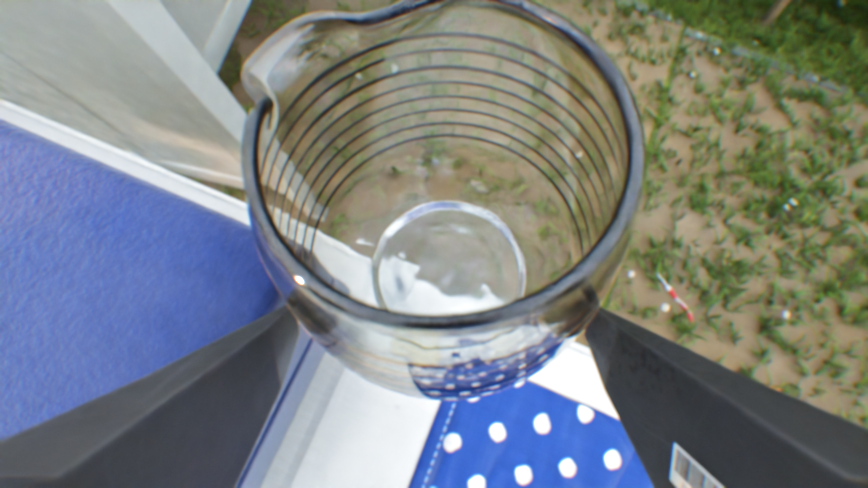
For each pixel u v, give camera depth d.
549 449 0.224
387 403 0.227
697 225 1.070
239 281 0.124
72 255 0.124
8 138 0.134
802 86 1.220
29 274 0.122
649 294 1.009
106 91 0.529
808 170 1.137
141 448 0.052
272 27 1.179
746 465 0.054
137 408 0.054
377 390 0.229
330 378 0.229
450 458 0.220
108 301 0.121
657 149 1.129
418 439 0.222
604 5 1.271
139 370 0.116
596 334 0.093
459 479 0.217
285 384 0.173
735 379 0.062
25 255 0.123
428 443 0.221
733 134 1.158
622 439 0.227
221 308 0.122
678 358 0.069
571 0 1.269
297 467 0.215
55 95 0.573
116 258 0.124
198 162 0.746
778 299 1.023
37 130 0.263
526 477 0.219
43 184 0.130
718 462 0.059
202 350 0.071
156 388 0.059
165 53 0.409
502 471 0.219
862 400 0.962
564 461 0.223
